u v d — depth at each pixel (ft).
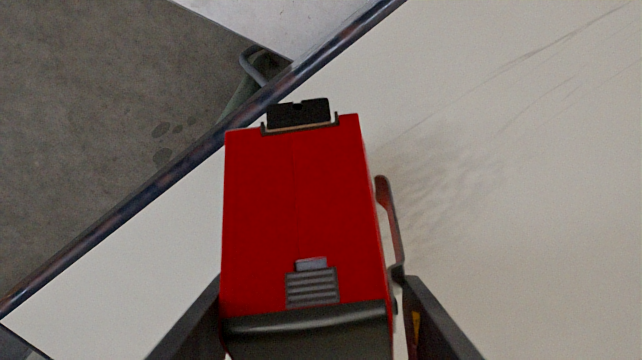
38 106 3.515
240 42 3.334
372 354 0.398
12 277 4.168
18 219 3.921
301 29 0.898
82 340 1.032
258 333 0.364
